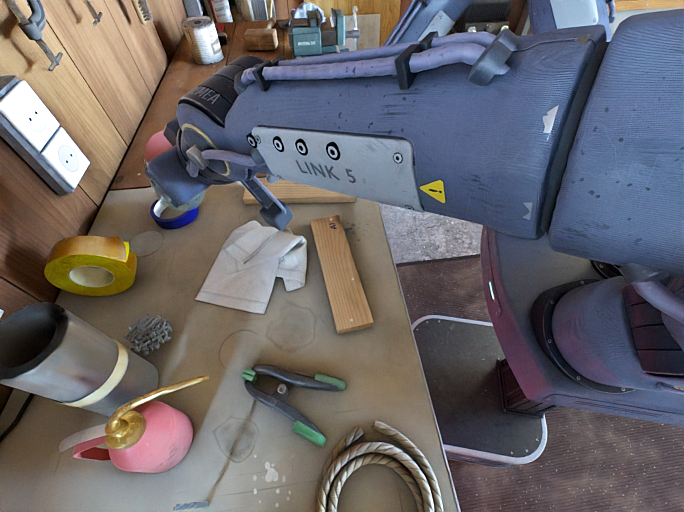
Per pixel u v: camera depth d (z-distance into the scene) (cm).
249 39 122.2
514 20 222.7
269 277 61.4
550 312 46.5
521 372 49.8
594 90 8.1
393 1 203.2
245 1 150.8
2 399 48.8
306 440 45.3
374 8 204.7
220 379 50.5
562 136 9.0
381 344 53.6
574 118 8.8
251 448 44.8
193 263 64.2
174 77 113.3
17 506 41.3
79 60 73.0
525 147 9.3
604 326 38.3
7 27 56.0
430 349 121.2
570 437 124.7
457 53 10.1
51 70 58.7
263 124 17.1
